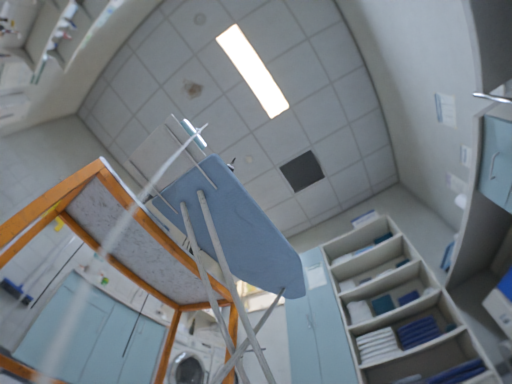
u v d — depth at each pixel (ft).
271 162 8.332
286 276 2.815
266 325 7.305
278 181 8.858
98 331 3.283
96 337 3.219
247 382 1.339
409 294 4.107
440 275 4.506
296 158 8.225
